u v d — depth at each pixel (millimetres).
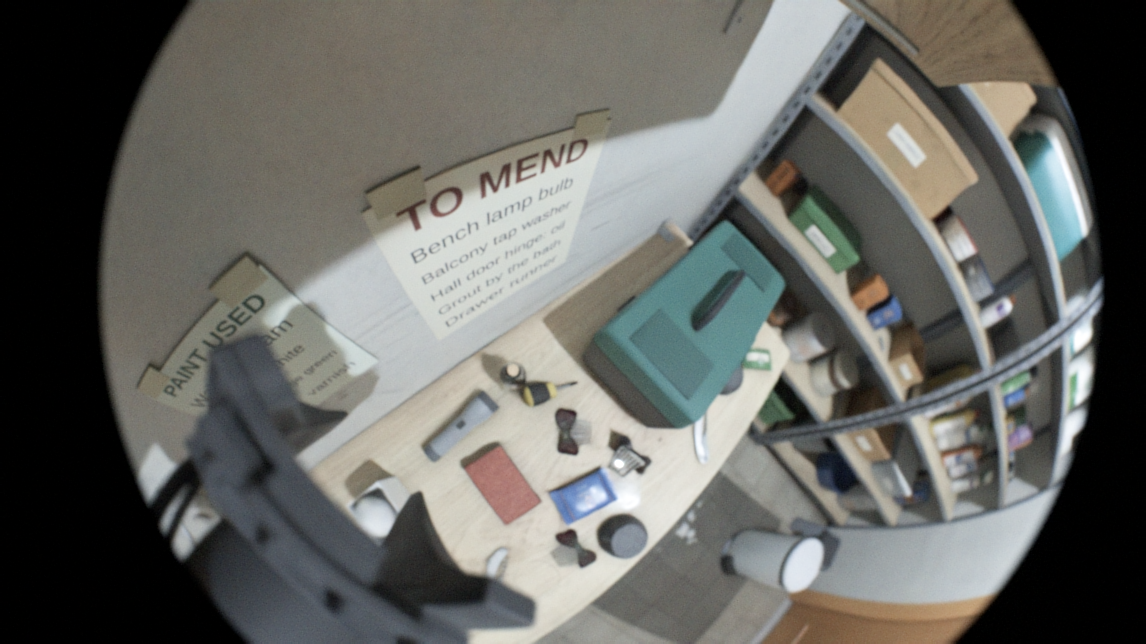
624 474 448
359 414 319
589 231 429
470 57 117
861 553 826
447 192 181
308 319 151
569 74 172
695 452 494
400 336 273
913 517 708
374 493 311
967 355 605
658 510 428
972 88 180
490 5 97
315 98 73
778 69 384
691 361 400
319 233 124
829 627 539
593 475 422
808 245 807
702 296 460
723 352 423
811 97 526
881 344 706
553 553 356
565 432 442
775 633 748
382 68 89
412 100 114
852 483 1131
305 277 133
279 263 110
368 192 133
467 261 263
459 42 105
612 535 365
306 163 91
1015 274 342
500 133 178
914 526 634
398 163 138
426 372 394
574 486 406
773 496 1259
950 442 551
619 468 449
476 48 115
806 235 810
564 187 283
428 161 153
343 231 139
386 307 223
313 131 84
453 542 323
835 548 939
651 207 542
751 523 1163
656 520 418
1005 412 341
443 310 297
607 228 471
